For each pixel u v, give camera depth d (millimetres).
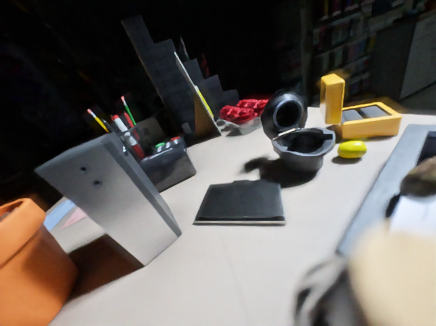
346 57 1636
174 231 144
